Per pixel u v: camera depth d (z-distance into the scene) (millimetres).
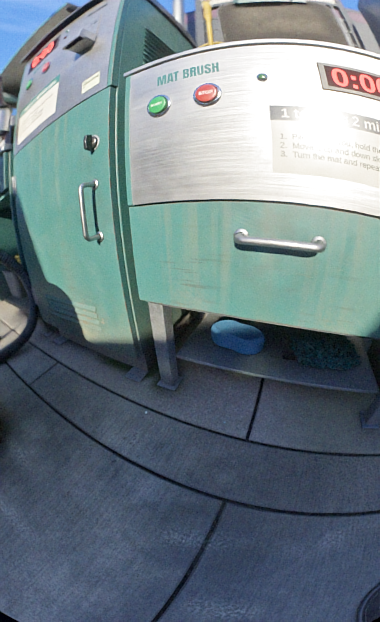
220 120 241
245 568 140
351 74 116
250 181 272
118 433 438
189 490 313
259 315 358
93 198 392
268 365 515
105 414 489
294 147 223
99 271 472
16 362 642
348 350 498
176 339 817
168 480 338
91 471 331
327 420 430
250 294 349
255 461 365
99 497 275
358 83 120
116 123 316
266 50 147
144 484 320
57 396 525
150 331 595
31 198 482
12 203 554
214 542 201
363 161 187
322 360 484
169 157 298
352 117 161
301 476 308
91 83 260
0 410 421
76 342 780
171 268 389
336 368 465
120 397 550
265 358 541
